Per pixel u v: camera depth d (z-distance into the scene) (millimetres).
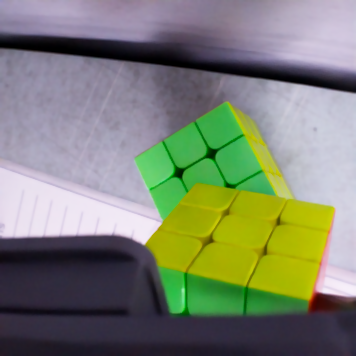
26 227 332
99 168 311
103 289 50
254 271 139
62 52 416
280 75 328
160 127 295
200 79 286
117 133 306
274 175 231
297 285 132
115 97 308
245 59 304
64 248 55
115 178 306
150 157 234
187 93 289
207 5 212
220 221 164
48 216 325
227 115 220
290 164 264
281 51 264
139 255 55
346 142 252
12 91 342
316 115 259
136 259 54
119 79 307
